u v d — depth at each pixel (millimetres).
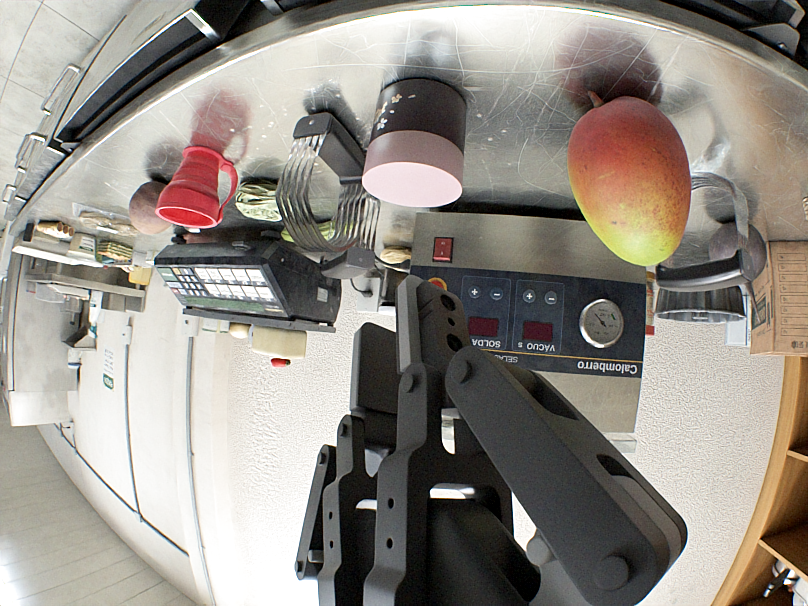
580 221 412
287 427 1170
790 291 280
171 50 214
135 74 232
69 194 384
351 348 1134
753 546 575
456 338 97
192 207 307
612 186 180
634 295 384
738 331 647
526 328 417
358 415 111
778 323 297
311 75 215
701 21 97
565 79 190
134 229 595
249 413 1220
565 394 397
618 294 390
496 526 62
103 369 1591
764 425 717
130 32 213
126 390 1470
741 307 487
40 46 316
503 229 438
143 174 367
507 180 376
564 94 207
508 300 426
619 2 113
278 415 1184
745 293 620
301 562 96
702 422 809
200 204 315
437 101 216
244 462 1210
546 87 204
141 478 1415
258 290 676
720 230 317
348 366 1131
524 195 409
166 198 293
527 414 51
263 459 1186
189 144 306
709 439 791
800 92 77
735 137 169
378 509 65
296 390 1173
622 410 375
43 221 509
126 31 227
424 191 253
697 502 768
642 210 175
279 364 807
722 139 180
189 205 304
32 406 1213
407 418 78
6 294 1164
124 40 212
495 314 429
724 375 801
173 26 182
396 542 56
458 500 71
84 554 1090
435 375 80
